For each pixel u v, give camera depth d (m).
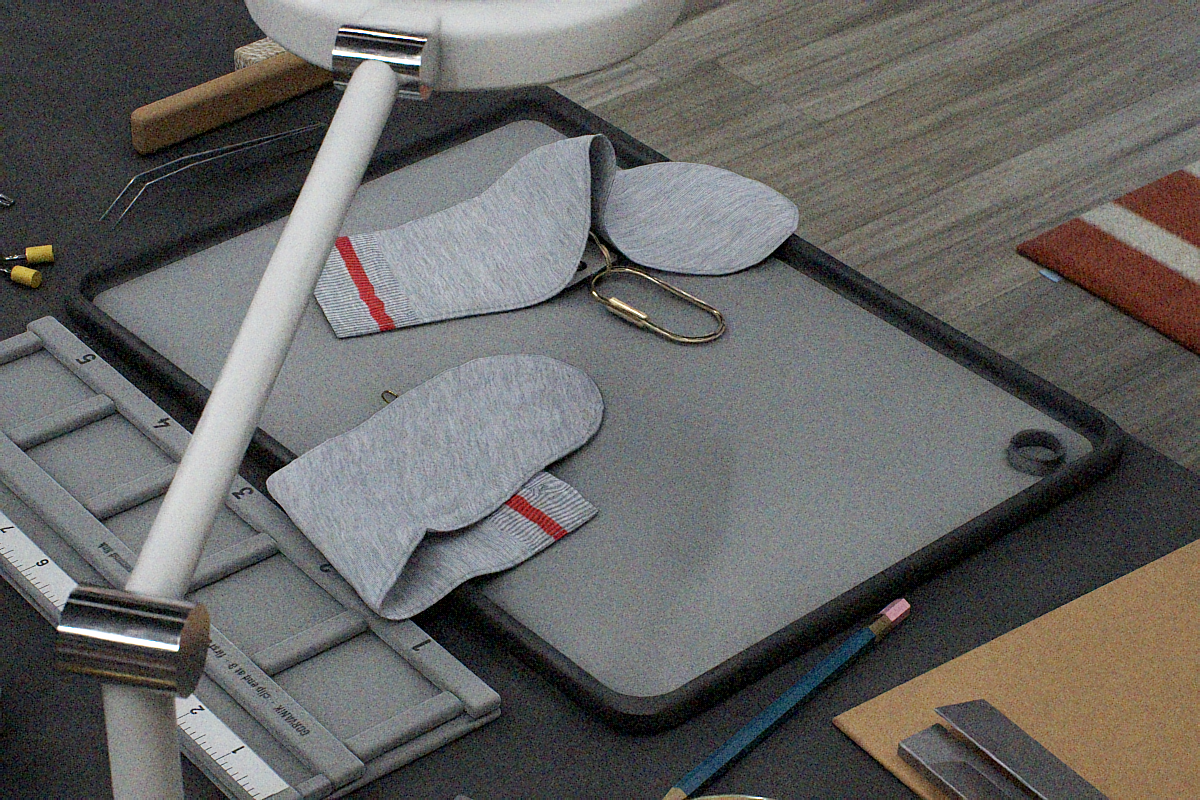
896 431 1.138
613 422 1.140
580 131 1.318
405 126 1.337
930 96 3.227
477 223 1.251
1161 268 2.926
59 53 1.391
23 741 0.991
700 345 1.185
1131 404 2.745
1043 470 1.114
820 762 0.987
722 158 3.111
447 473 1.102
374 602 1.023
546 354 1.178
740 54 3.302
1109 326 2.854
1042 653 1.031
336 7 0.800
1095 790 0.963
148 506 1.092
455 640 1.037
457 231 1.245
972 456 1.125
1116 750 0.989
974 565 1.076
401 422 1.130
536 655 1.015
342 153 0.753
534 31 0.795
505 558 1.065
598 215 1.230
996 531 1.083
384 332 1.190
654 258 1.234
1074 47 3.325
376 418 1.133
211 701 1.002
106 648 0.649
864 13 3.387
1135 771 0.981
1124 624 1.044
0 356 1.164
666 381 1.164
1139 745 0.991
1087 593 1.059
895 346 1.186
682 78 3.254
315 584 1.055
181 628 0.647
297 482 1.077
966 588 1.065
